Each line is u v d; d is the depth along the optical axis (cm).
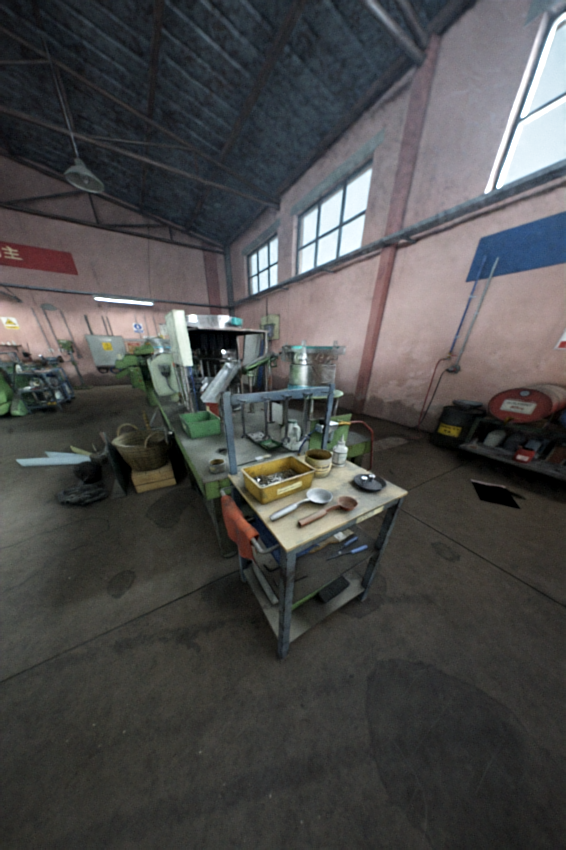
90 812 54.9
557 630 92.3
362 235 327.4
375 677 78.3
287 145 347.3
